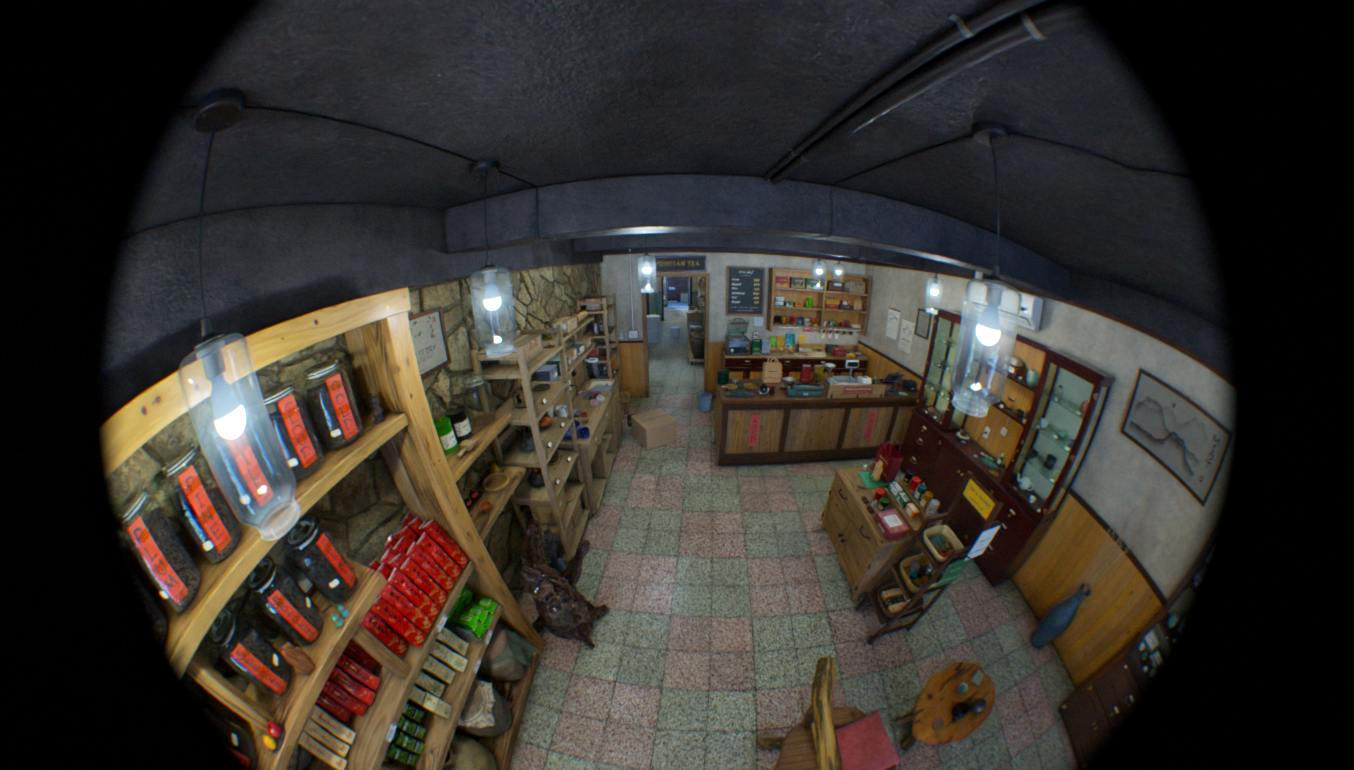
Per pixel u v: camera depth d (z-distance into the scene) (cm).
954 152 50.9
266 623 25.9
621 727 123.1
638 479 365.3
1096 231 36.9
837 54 30.1
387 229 93.4
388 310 79.7
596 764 97.2
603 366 464.5
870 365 485.6
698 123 70.0
